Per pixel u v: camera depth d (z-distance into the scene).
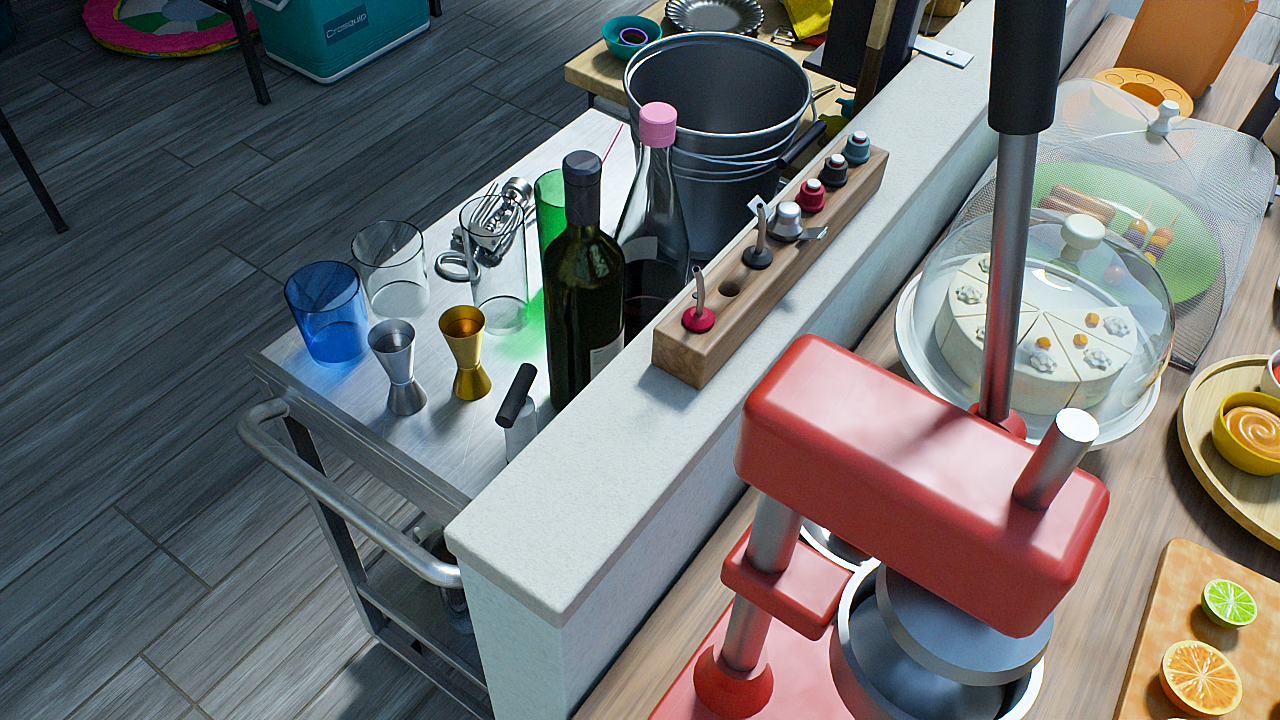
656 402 0.735
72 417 1.902
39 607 1.627
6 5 2.756
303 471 0.903
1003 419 0.484
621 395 0.738
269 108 2.641
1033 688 0.529
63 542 1.715
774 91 1.083
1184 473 0.952
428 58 2.842
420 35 2.929
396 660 1.590
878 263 0.966
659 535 0.747
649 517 0.684
